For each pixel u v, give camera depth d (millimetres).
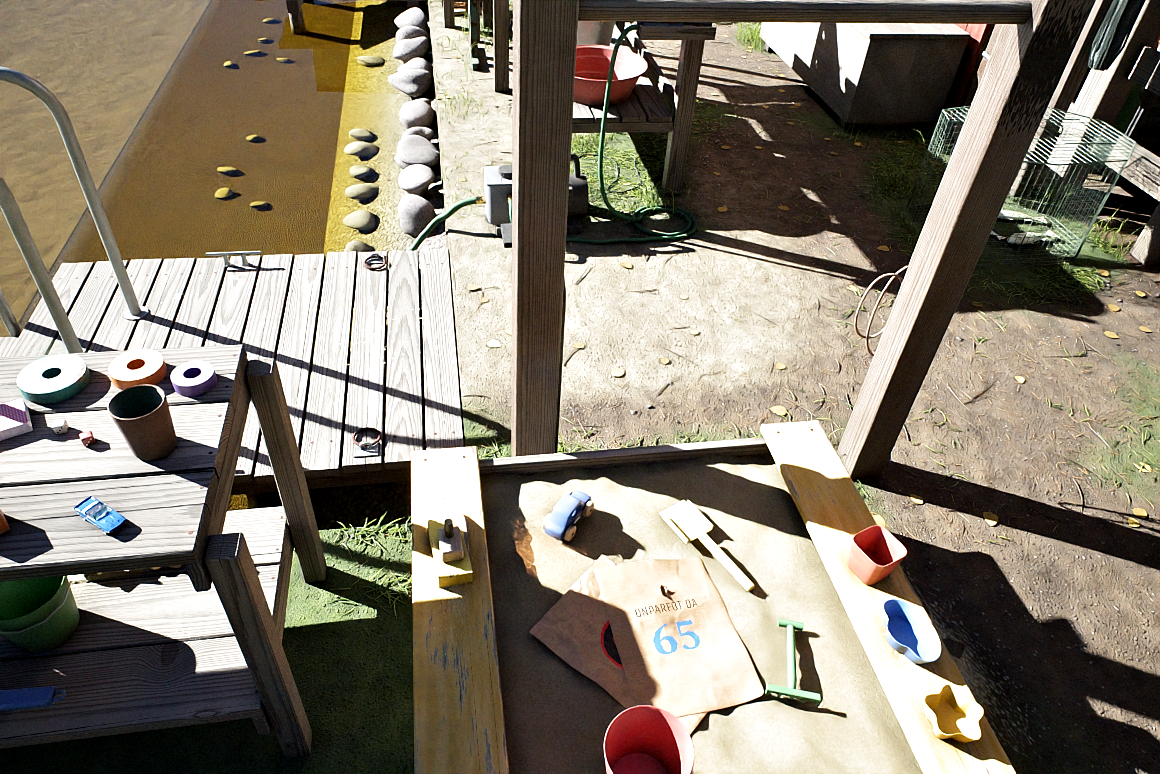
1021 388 2420
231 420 1270
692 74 2919
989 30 3535
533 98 1287
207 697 1345
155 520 1088
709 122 3812
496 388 2286
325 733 1514
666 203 3174
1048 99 1439
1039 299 2800
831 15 1303
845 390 2369
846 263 2912
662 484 1764
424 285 2656
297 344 2387
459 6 4803
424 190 3368
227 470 1233
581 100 3039
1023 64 1386
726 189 3304
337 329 2451
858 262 2924
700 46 2856
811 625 1508
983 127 1491
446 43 4441
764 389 2352
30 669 1365
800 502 1668
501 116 3728
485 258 2806
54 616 1350
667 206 3132
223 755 1473
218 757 1470
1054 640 1761
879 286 2808
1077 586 1875
